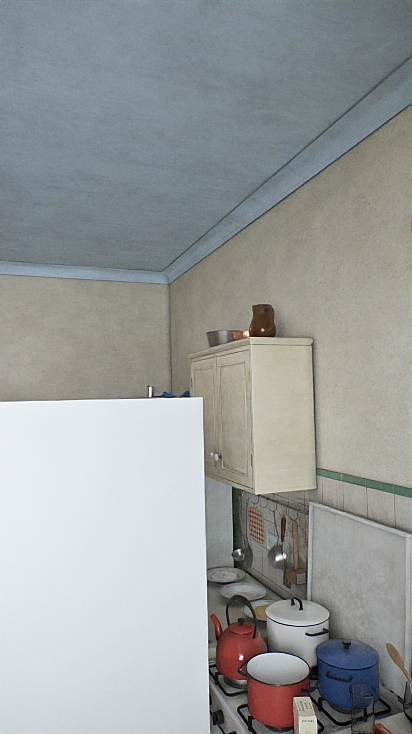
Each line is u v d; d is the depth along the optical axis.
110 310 4.202
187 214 2.974
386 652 1.751
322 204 2.234
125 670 1.493
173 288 4.286
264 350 2.211
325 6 1.403
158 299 4.352
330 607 2.062
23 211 2.869
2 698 1.375
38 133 2.036
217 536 2.964
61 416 1.473
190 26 1.468
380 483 1.868
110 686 1.475
